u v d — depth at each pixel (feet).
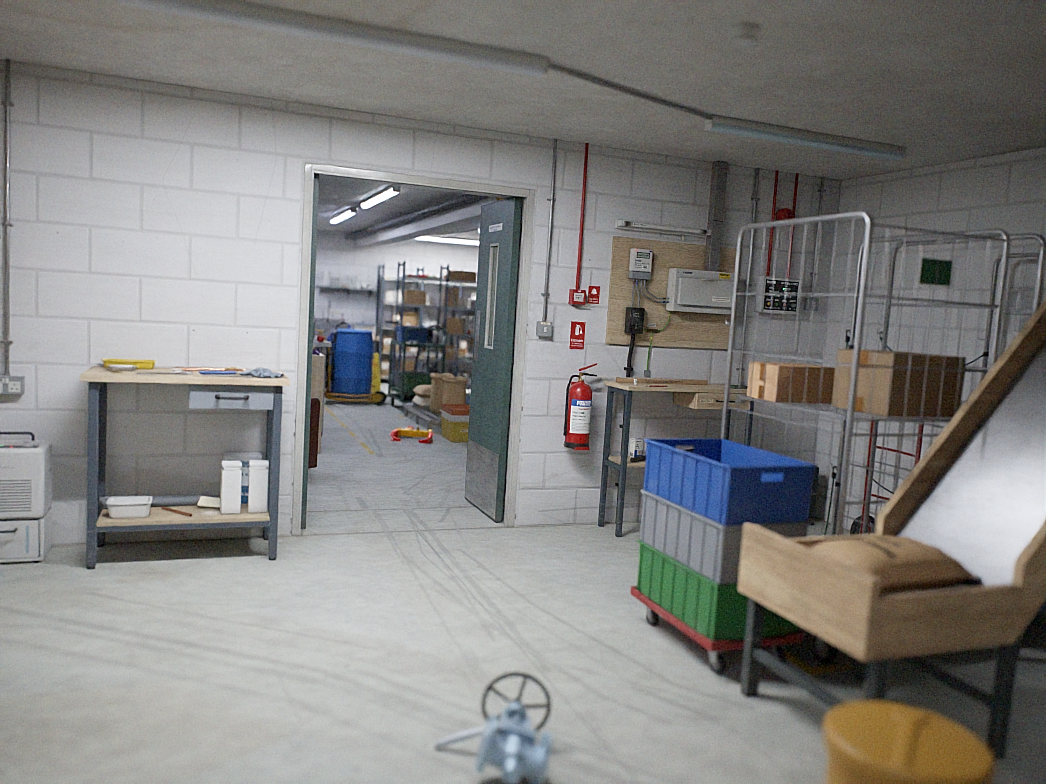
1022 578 8.357
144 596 11.541
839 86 11.181
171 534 14.133
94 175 13.122
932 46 9.393
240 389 12.958
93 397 12.229
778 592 8.857
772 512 10.120
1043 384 10.176
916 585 8.600
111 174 13.205
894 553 8.649
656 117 13.575
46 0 9.722
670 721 8.919
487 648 10.517
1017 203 14.345
